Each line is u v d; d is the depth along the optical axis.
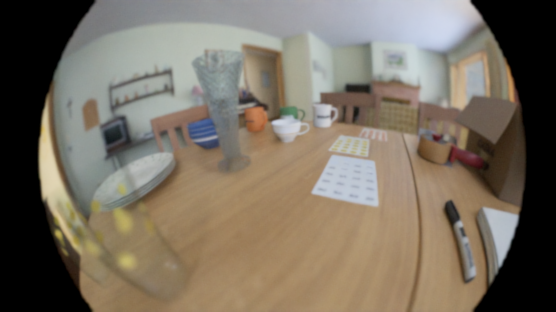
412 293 0.054
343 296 0.076
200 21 1.429
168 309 0.052
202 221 0.166
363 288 0.078
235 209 0.189
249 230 0.155
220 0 1.052
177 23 1.201
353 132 0.501
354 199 0.186
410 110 1.156
